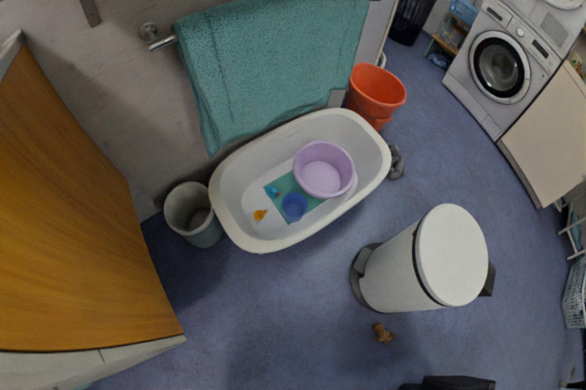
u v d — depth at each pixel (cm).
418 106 127.8
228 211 73.1
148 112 52.6
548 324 68.3
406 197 101.4
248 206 91.4
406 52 156.0
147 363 69.2
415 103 128.7
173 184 81.6
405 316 80.2
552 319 69.0
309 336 77.7
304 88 63.5
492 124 116.8
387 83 104.6
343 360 73.8
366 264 81.6
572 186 64.9
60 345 13.4
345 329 78.8
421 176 106.5
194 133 68.8
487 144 121.1
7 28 12.8
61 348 13.3
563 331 62.4
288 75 55.6
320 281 86.1
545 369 54.6
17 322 9.3
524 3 48.1
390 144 106.8
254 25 38.9
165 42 33.1
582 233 83.0
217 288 83.7
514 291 80.9
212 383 68.7
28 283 13.1
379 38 97.1
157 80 47.1
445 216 50.8
